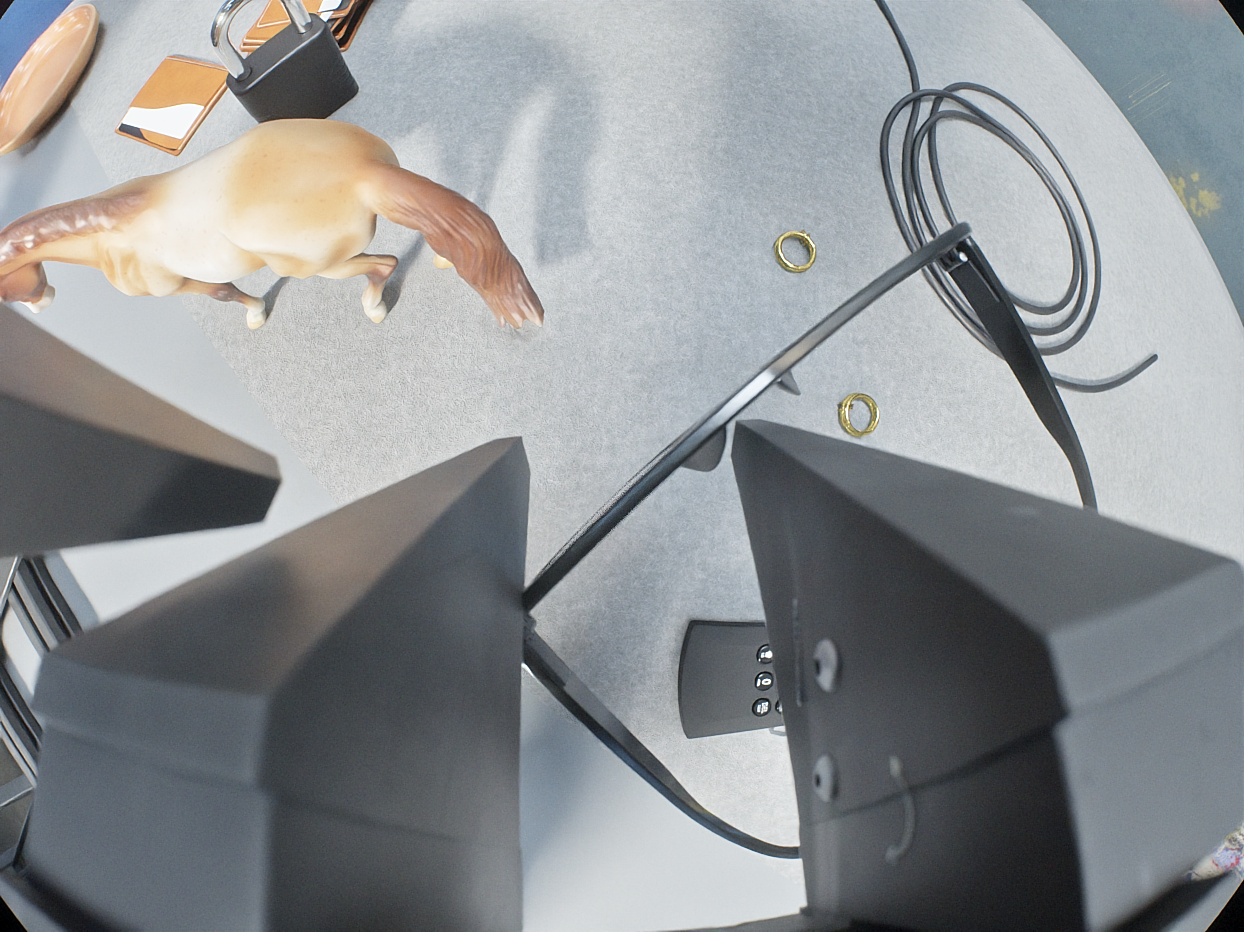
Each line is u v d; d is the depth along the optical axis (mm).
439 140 263
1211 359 315
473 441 260
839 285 278
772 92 280
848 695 55
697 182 274
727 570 268
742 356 272
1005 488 50
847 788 53
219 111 252
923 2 297
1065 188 300
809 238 270
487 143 265
